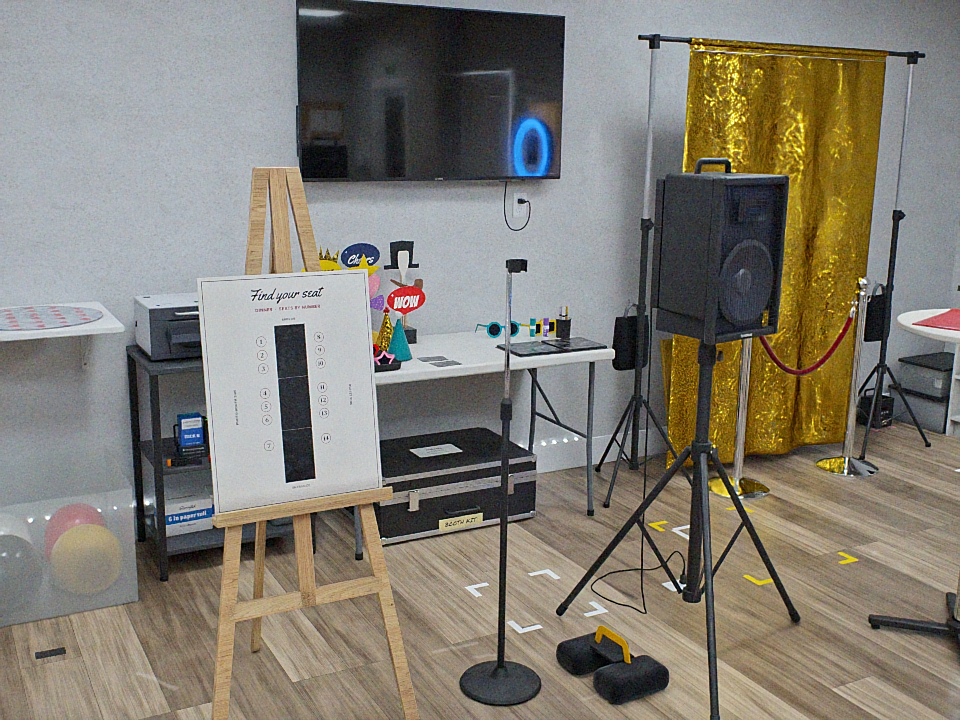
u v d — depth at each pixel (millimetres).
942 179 6112
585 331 5121
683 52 5072
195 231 4137
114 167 3948
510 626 3568
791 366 5241
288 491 2779
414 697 2986
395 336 4151
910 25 5750
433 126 4437
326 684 3182
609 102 4929
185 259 4140
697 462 3253
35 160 3815
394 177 4399
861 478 5144
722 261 2950
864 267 5378
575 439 5212
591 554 4179
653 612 3688
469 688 3135
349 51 4201
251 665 3285
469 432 4790
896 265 6070
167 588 3815
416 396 4749
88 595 3748
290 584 3864
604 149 4967
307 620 3588
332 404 2827
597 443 5274
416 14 4304
